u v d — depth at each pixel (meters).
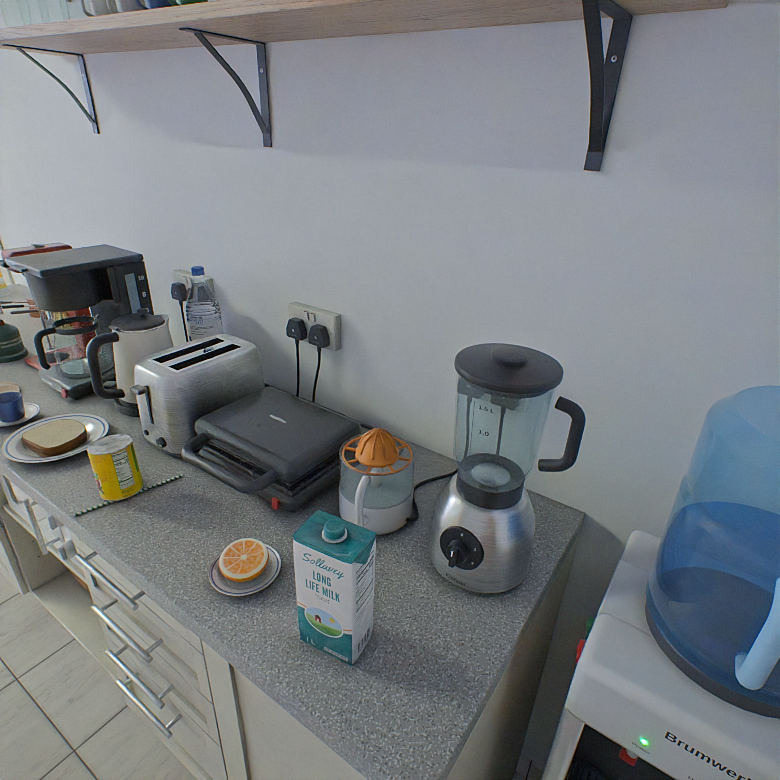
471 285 0.962
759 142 0.656
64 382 1.310
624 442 0.900
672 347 0.800
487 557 0.766
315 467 0.947
